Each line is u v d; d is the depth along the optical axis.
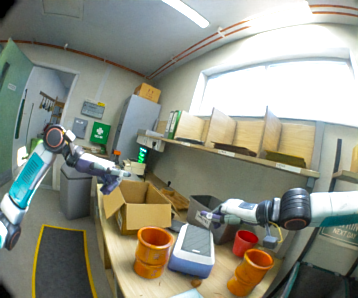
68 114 1.662
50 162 0.233
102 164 0.315
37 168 0.198
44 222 0.904
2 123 0.637
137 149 1.778
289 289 0.216
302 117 0.539
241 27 0.822
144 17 0.891
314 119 0.485
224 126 0.780
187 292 0.252
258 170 0.716
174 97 1.660
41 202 1.159
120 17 0.865
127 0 0.643
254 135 0.739
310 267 0.302
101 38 1.204
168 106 1.732
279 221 0.225
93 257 0.907
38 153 0.203
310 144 0.484
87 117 1.880
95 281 0.645
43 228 0.814
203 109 1.393
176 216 0.750
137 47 1.435
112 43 1.338
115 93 2.090
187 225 0.520
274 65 0.811
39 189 1.369
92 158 0.306
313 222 0.174
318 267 0.277
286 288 0.227
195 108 1.379
